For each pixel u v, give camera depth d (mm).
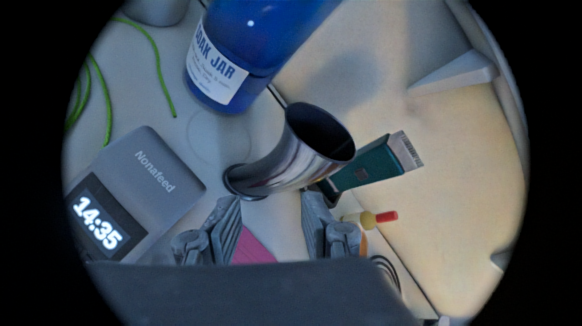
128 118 196
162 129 215
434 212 341
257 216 253
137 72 215
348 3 246
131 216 141
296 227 284
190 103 247
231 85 216
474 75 150
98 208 129
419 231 378
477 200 289
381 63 267
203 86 224
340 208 357
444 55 223
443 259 381
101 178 134
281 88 371
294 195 302
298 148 146
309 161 155
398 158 218
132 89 206
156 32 246
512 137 221
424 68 243
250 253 227
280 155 174
